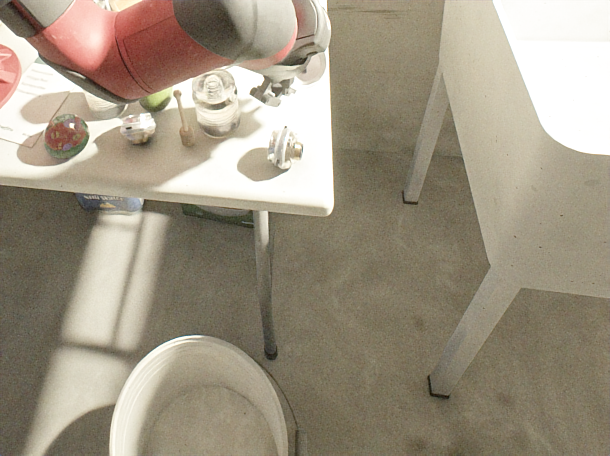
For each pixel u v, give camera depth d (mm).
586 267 667
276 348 1185
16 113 876
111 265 1422
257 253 951
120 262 1424
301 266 1338
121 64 470
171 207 1521
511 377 1101
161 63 462
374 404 1105
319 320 1240
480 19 758
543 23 999
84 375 1235
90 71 473
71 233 1512
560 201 584
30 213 1583
